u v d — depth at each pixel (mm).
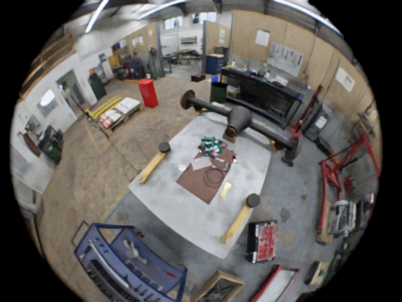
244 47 1759
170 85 3438
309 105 1565
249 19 1070
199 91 3085
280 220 1137
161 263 712
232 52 2031
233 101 2776
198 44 5504
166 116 2382
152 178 878
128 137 2050
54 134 1818
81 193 1298
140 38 2700
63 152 1851
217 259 934
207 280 751
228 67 2150
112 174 1577
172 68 5000
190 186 843
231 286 611
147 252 770
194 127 1210
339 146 1416
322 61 723
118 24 2709
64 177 1416
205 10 3060
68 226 839
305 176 1488
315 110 1625
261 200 1350
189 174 900
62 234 664
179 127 2167
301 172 1545
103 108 2766
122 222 1157
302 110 1922
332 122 1356
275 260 786
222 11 2797
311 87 1370
